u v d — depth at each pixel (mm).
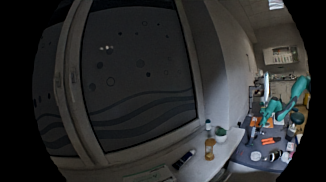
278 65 1578
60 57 191
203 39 616
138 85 459
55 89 160
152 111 496
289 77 1087
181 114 602
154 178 249
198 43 667
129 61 434
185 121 620
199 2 516
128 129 416
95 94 337
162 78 535
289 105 217
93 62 330
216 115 644
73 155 193
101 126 340
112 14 356
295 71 868
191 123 618
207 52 618
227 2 708
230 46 625
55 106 182
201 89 679
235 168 405
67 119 215
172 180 237
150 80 495
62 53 197
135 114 443
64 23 156
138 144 431
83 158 220
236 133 478
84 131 266
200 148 461
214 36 531
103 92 361
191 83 657
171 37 577
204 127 697
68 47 227
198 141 536
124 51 418
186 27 627
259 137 464
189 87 645
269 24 1281
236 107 641
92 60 326
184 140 583
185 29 619
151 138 482
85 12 233
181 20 608
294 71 916
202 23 576
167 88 551
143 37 473
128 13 411
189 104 641
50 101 158
